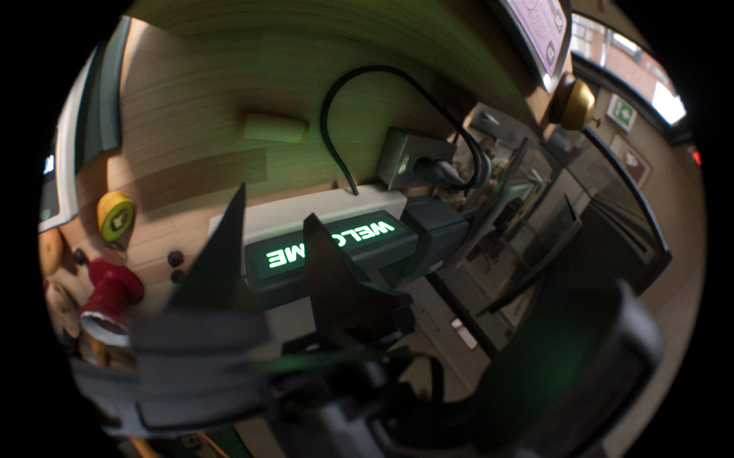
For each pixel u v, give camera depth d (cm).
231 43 7.0
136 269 11.8
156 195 10.8
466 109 27.3
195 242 17.6
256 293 12.7
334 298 10.3
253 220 17.9
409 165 24.4
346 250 18.0
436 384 5.7
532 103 9.4
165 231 13.6
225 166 15.0
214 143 12.6
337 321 10.1
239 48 7.8
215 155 13.5
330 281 10.5
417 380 110.4
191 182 13.3
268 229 17.7
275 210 19.7
